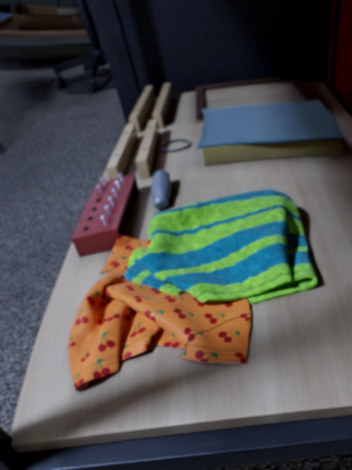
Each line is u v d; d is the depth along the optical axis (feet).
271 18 3.109
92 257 1.814
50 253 3.247
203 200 2.010
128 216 1.972
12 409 2.375
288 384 1.356
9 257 3.316
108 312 1.580
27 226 3.597
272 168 2.181
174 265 1.589
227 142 2.154
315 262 1.671
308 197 1.969
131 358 1.454
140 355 1.458
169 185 2.019
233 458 1.350
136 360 1.447
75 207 3.673
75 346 1.466
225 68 3.390
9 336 2.726
